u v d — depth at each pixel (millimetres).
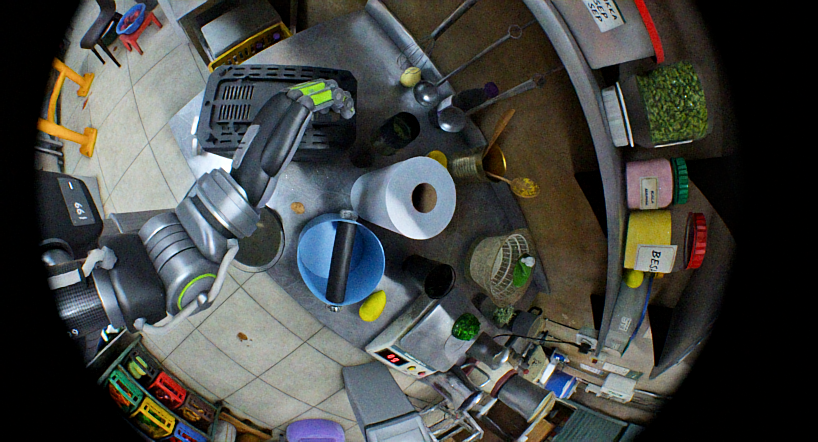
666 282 198
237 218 124
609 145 154
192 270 89
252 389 871
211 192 113
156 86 787
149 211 415
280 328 1074
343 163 497
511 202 658
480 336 571
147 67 722
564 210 500
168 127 858
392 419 700
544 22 137
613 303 245
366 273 423
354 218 359
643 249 167
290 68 301
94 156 478
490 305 671
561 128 382
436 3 402
